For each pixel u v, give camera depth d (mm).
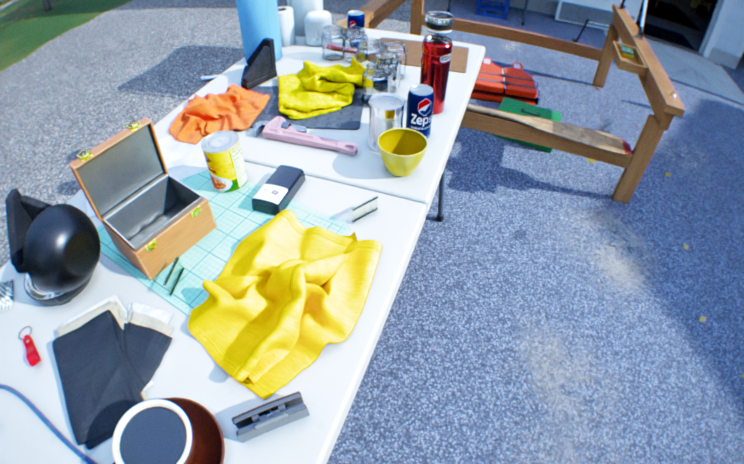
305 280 586
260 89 1130
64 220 544
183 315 624
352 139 949
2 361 547
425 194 815
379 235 740
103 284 663
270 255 666
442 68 931
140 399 511
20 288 652
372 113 855
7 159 2288
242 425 501
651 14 4671
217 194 818
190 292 652
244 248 693
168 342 584
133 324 594
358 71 1171
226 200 805
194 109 999
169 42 3523
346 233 743
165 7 4481
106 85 2945
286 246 698
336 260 643
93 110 2656
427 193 817
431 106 880
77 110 2681
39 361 543
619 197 1890
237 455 479
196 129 994
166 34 3704
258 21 1152
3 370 536
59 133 2464
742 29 3207
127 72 3092
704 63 3502
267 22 1166
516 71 2668
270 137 950
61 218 542
